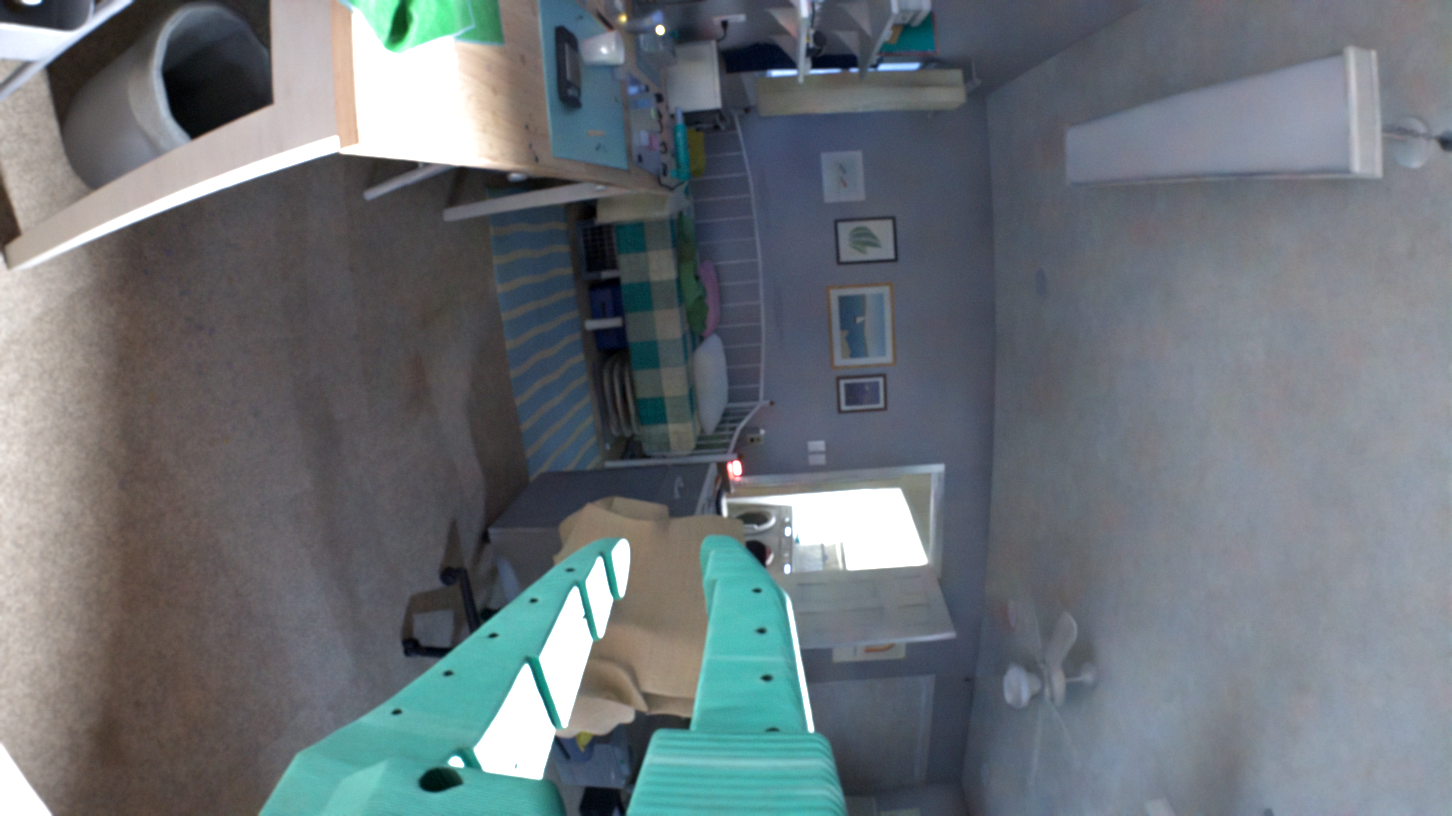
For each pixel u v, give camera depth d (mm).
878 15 1724
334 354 1330
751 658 83
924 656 4900
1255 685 1450
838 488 6460
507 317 2314
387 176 1538
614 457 3618
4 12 275
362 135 438
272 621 1042
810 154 3846
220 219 955
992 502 4428
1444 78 688
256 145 457
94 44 597
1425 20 687
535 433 2523
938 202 3885
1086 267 2612
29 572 530
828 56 2463
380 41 444
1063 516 3085
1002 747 4092
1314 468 1259
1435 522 850
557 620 93
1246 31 1258
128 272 744
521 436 2399
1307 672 1228
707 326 3714
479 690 76
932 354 4179
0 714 431
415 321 1696
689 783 51
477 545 1975
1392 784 851
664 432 3331
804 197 3929
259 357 1079
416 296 1703
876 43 1838
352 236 1396
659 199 2968
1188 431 1890
